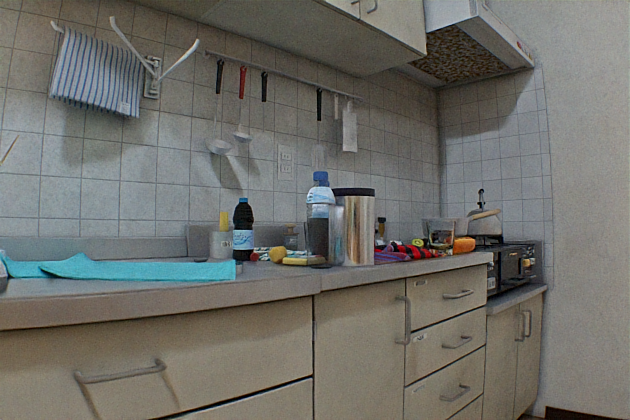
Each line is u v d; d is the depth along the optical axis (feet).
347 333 2.759
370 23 4.248
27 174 2.937
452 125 7.206
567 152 5.721
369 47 4.823
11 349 1.386
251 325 2.222
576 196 5.607
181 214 3.911
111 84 3.166
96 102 3.056
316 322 2.565
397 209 6.376
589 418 5.137
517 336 5.044
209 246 4.048
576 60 5.593
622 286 5.037
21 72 2.893
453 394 3.789
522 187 6.233
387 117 6.314
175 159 3.889
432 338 3.523
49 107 3.067
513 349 4.942
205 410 1.989
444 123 7.328
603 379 5.093
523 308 5.210
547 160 5.941
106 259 3.348
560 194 5.790
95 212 3.332
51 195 3.072
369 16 4.244
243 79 4.267
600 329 5.216
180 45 3.947
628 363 4.855
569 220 5.673
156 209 3.733
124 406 1.697
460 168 7.068
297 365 2.434
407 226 6.548
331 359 2.642
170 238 3.777
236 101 4.407
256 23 4.190
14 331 1.403
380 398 2.986
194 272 2.438
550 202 5.889
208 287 1.978
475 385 4.139
